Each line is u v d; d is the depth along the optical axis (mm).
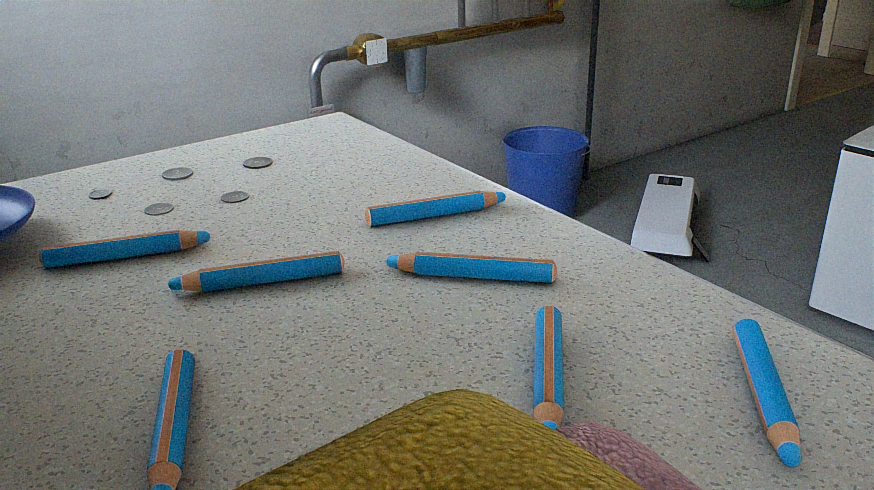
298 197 681
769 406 395
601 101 2978
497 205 658
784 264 2374
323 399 430
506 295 526
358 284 543
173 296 533
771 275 2315
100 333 493
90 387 444
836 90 3998
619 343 473
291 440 400
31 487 374
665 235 2359
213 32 2038
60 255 565
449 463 186
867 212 1945
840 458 381
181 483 375
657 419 410
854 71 4329
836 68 4393
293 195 685
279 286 542
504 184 2835
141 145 2032
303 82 2235
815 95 3937
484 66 2593
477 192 643
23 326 503
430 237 606
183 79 2035
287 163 756
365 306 517
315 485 186
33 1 1778
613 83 2982
